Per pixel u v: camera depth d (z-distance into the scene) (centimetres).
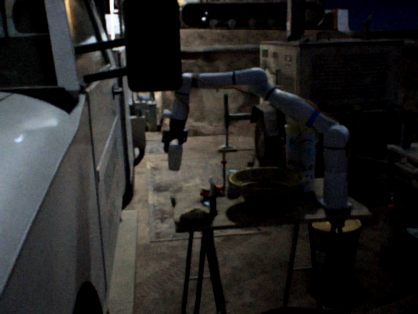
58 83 146.2
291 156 216.8
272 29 790.9
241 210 200.9
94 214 159.6
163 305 277.1
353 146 400.8
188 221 188.4
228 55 751.0
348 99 459.1
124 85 335.2
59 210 102.6
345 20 1498.3
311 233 242.7
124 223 295.7
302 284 295.0
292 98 199.0
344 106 460.4
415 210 269.2
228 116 624.5
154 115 775.2
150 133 768.6
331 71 449.2
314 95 457.7
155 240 363.7
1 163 90.5
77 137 133.6
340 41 466.5
